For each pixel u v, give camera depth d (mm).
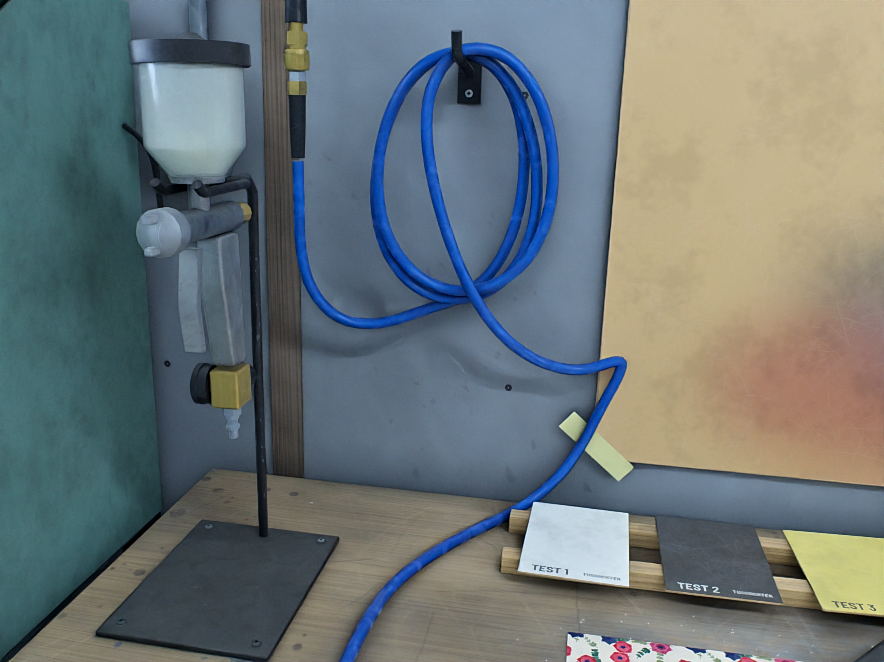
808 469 850
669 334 840
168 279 938
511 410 904
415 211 865
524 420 904
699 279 820
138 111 892
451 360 901
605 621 706
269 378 948
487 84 818
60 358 745
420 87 830
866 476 841
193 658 643
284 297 914
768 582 734
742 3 748
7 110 651
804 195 782
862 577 745
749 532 822
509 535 845
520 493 928
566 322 866
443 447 930
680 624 705
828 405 829
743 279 812
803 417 837
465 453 927
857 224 780
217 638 658
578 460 905
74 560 790
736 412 849
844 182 772
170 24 860
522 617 709
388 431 938
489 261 864
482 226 856
